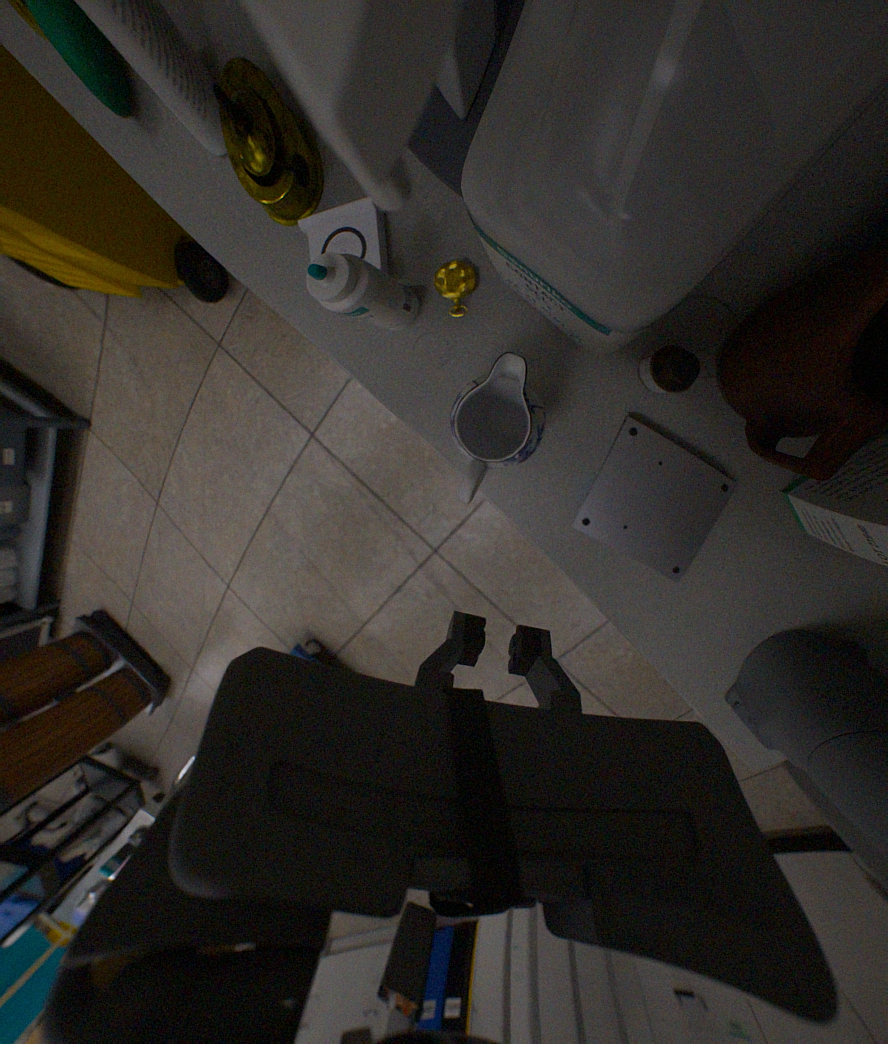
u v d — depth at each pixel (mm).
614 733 131
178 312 1387
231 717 104
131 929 77
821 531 327
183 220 409
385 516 1508
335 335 426
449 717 125
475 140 184
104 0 296
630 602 462
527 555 1433
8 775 1744
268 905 82
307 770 102
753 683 423
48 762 1834
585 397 393
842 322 187
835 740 311
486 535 1442
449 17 56
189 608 2040
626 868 93
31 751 1799
